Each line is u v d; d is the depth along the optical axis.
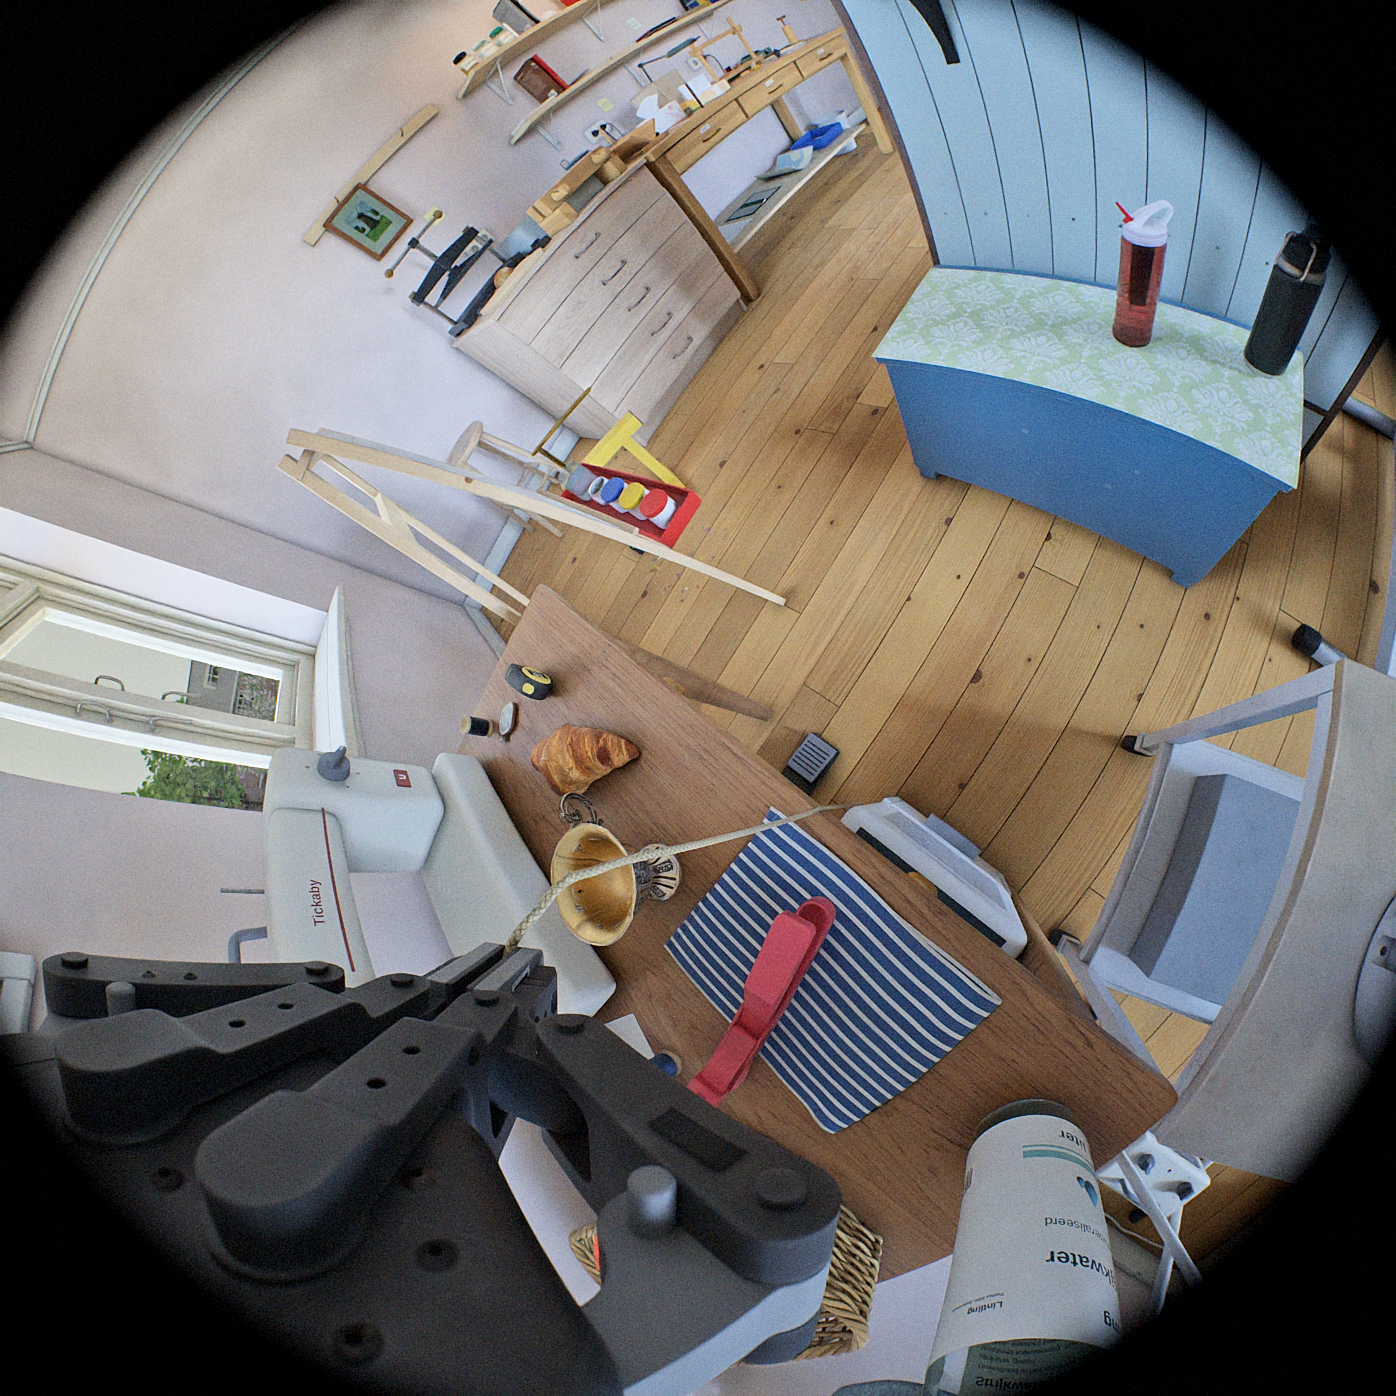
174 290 0.545
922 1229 0.155
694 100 0.870
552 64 0.722
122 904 0.222
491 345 1.308
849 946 0.262
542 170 1.120
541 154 1.058
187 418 0.860
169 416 0.799
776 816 0.316
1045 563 0.803
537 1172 0.302
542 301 1.112
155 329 0.575
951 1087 0.193
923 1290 0.227
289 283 0.853
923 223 0.564
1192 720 0.397
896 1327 0.173
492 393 1.715
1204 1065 0.137
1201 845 0.353
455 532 1.992
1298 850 0.142
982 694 0.850
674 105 0.877
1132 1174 0.234
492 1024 0.057
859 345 1.214
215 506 1.118
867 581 1.064
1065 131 0.206
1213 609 0.547
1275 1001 0.111
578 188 0.954
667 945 0.345
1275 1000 0.112
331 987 0.056
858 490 1.126
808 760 1.017
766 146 1.497
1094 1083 0.142
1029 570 0.824
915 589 0.985
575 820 0.323
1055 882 0.672
